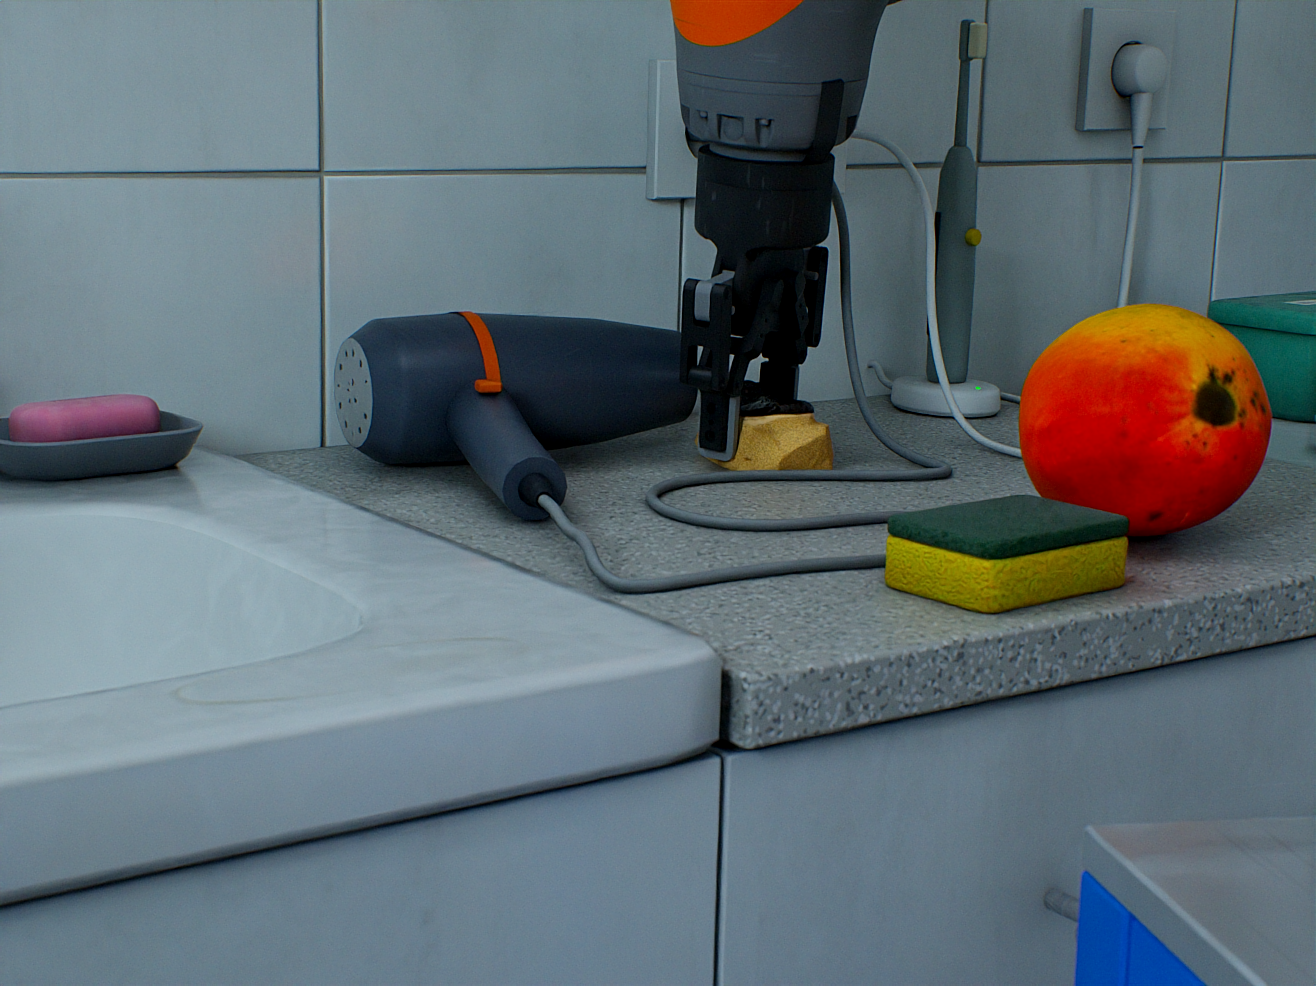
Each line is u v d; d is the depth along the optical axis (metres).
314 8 1.226
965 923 0.945
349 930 0.763
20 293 1.159
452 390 1.187
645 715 0.809
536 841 0.803
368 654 0.807
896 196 1.499
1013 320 1.586
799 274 1.238
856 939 0.908
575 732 0.791
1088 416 1.034
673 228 1.395
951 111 1.514
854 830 0.896
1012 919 0.962
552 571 0.991
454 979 0.793
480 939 0.796
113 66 1.166
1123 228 1.634
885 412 1.448
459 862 0.784
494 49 1.297
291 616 0.942
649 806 0.831
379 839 0.763
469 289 1.316
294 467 1.211
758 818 0.864
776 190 1.184
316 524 1.018
